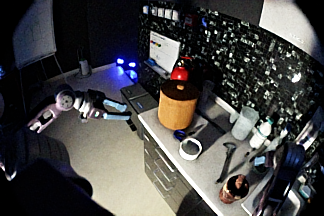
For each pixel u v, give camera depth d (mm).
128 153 1667
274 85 649
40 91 2353
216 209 517
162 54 1394
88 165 1481
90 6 1987
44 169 91
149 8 1298
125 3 2318
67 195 82
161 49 1379
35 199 70
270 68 636
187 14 908
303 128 545
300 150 239
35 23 1283
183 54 1178
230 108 952
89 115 448
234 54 800
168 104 725
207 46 948
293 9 309
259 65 688
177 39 1164
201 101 1024
